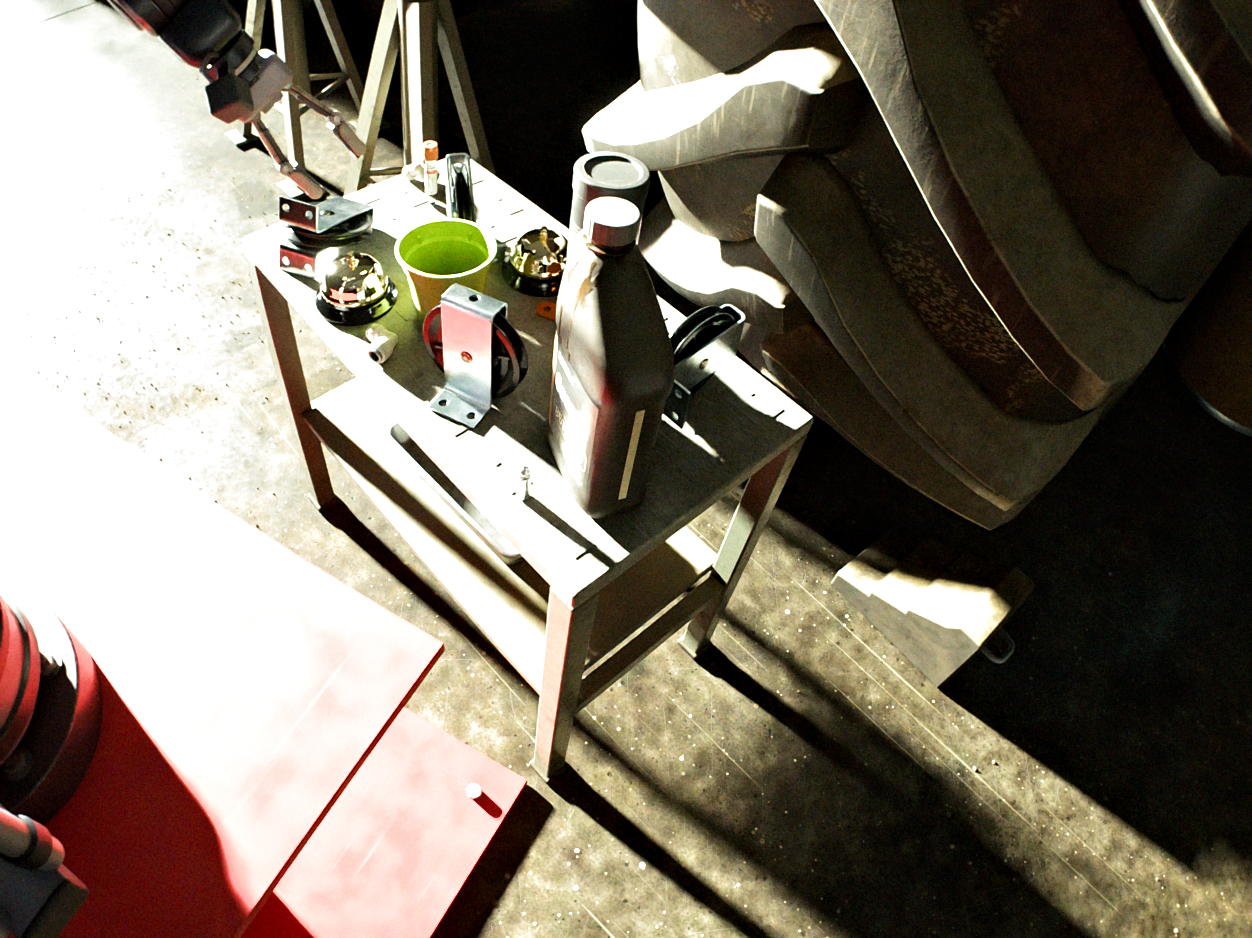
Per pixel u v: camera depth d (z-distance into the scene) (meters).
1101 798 1.081
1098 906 0.977
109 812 0.492
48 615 0.526
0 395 1.244
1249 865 1.027
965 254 0.591
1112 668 1.226
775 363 0.976
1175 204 0.520
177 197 1.644
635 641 0.923
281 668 0.582
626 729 1.068
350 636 0.608
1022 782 1.086
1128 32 0.454
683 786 1.030
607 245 0.512
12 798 0.442
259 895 0.481
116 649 0.566
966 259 0.593
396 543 1.191
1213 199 0.515
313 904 0.858
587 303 0.526
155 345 1.364
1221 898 0.992
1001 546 1.351
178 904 0.466
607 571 0.630
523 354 0.667
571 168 1.878
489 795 0.975
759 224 0.751
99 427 0.689
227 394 1.317
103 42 2.135
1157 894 0.992
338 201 0.828
